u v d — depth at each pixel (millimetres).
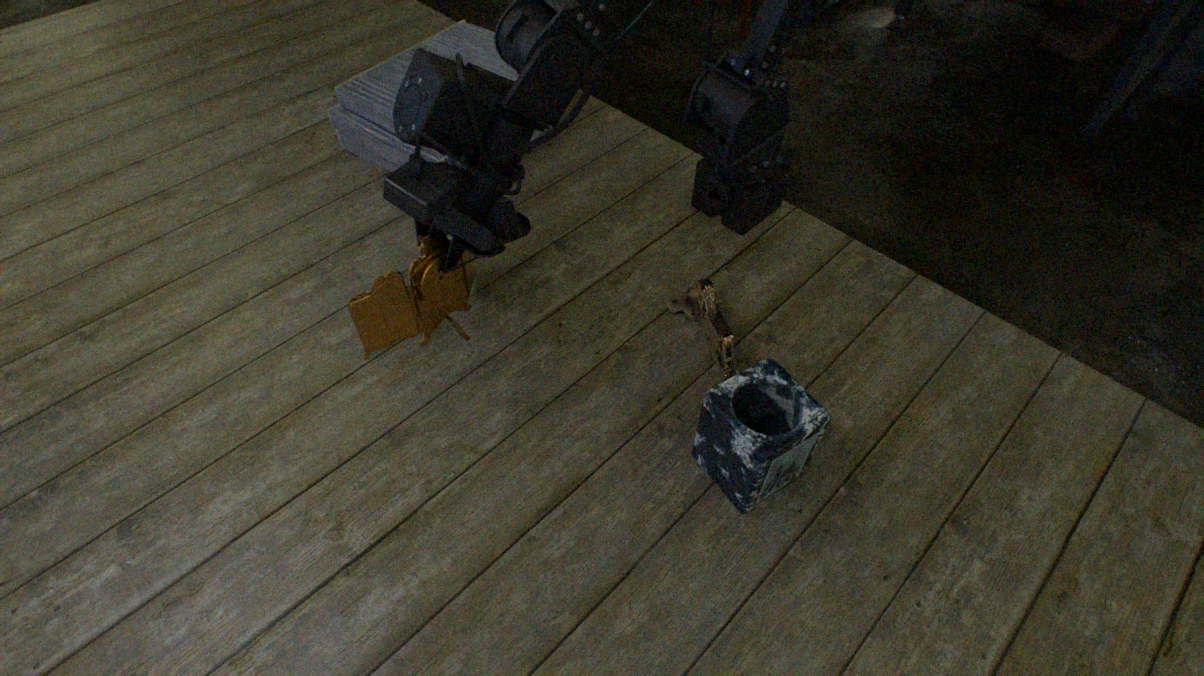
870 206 2034
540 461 633
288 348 714
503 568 567
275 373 693
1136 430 669
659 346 726
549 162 935
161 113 993
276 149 942
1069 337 1711
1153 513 612
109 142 945
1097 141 2281
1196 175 2168
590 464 632
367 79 913
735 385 574
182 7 1212
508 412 668
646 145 966
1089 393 697
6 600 542
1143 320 1754
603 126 994
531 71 553
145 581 554
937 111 2382
